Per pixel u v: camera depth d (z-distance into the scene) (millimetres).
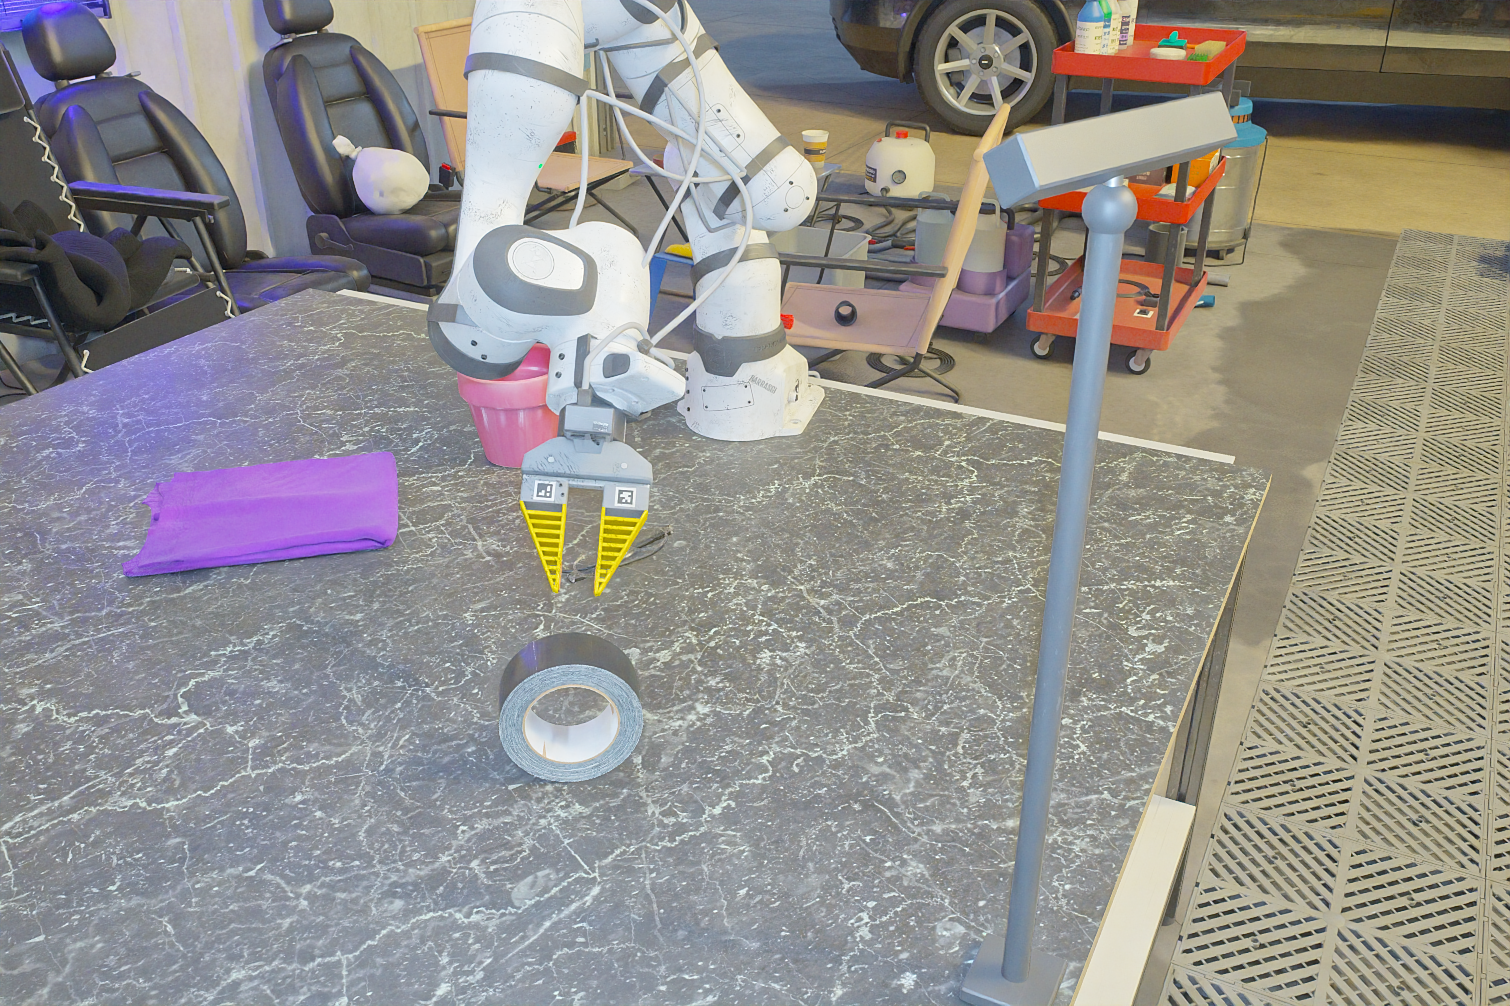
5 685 1263
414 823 1092
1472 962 1931
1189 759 1864
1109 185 681
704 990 937
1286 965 1925
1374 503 3295
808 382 1924
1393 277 4841
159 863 1049
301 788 1131
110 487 1636
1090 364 720
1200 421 3665
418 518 1567
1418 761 2392
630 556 1488
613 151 6605
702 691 1258
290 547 1475
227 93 4475
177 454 1721
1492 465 3427
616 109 1459
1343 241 5239
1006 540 1524
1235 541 1524
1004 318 4217
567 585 1431
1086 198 688
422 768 1155
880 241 5147
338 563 1471
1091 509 1593
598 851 1063
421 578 1443
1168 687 1267
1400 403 3784
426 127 5355
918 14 6760
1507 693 2548
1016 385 3893
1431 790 2273
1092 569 1466
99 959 961
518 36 1250
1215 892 2055
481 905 1010
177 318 3253
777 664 1299
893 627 1359
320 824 1090
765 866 1048
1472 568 2952
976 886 1030
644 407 1230
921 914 1003
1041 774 846
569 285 1191
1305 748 2375
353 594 1413
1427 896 2049
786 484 1650
